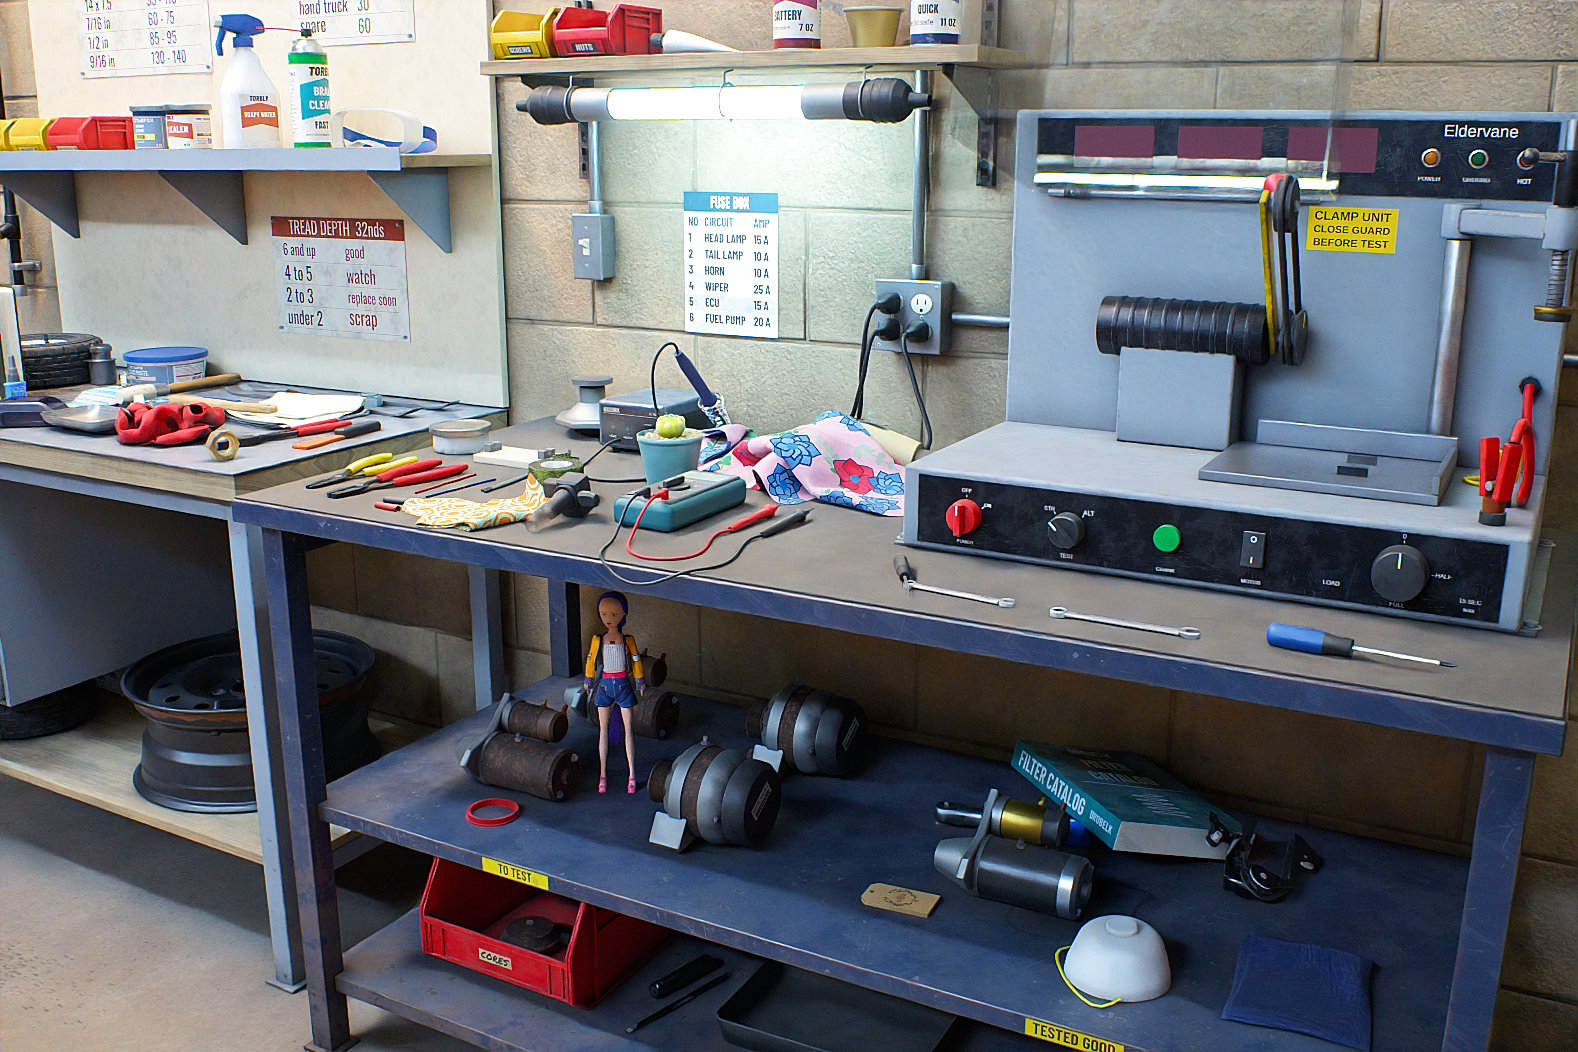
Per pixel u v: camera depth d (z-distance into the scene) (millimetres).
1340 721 2013
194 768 2479
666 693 2303
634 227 2395
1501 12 1723
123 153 2603
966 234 2120
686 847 1961
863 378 2102
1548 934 1937
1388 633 1414
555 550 1696
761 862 1921
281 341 2824
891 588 1555
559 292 2499
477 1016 2058
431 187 2500
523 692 2512
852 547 1712
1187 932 1747
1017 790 2136
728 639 2490
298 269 2756
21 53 3053
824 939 1734
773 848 1959
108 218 2996
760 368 2339
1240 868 1849
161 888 2654
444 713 2865
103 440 2319
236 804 2484
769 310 2305
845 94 1932
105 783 2588
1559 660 1338
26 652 2587
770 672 2463
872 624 1506
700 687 2546
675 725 2333
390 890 2659
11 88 3094
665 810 1959
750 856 1937
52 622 2626
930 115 2108
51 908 2576
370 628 2914
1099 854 1942
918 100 1900
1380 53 1802
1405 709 1262
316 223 2707
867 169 2172
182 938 2486
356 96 2593
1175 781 2067
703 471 1926
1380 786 2006
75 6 2903
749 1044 1973
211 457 2192
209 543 2917
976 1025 2042
